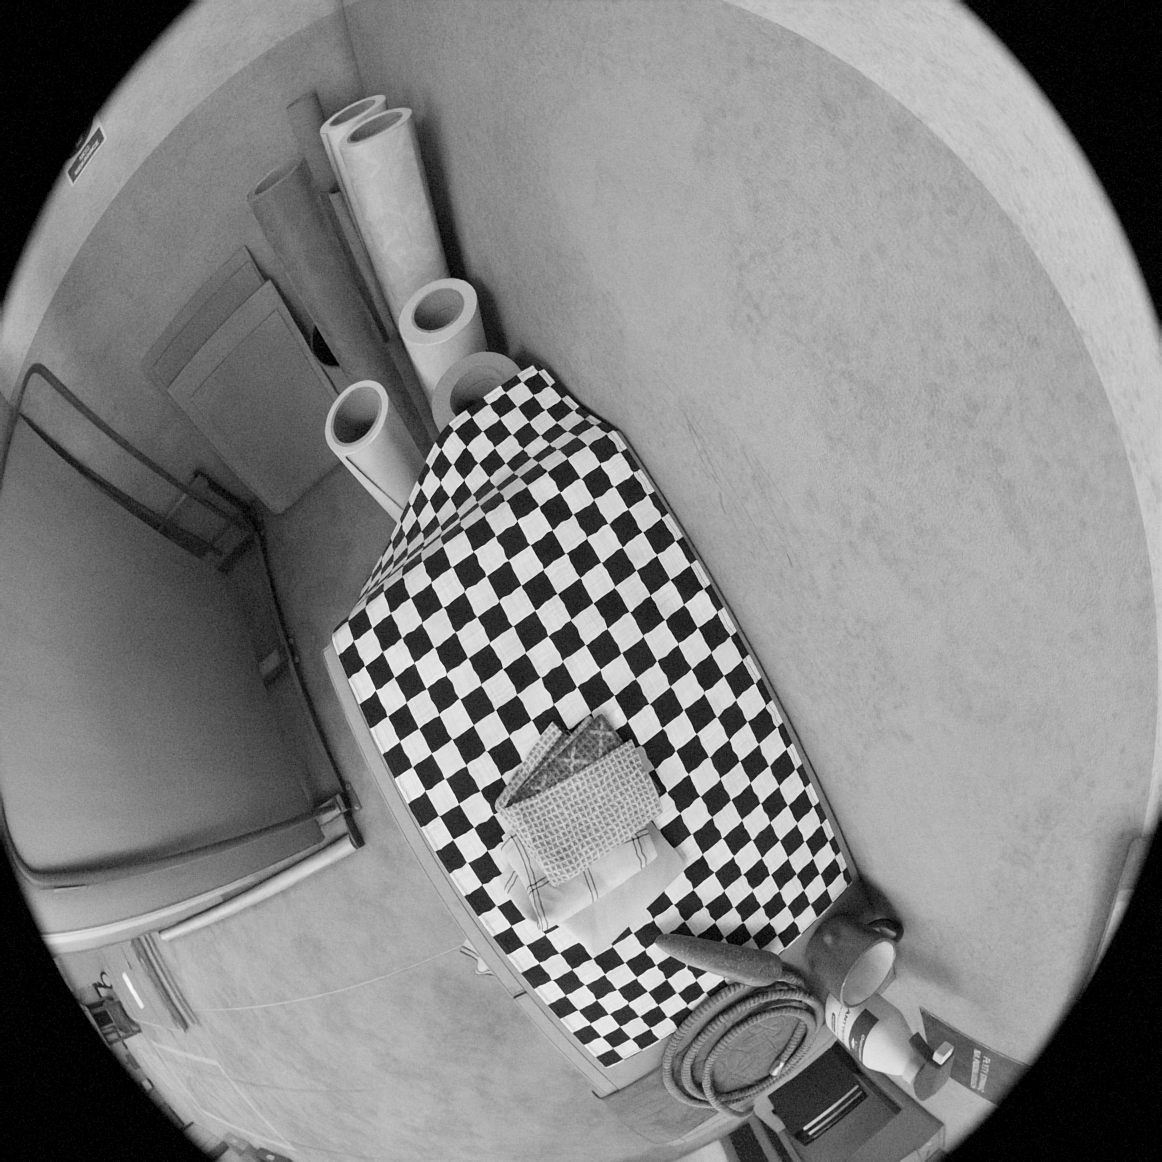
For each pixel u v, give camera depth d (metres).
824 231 0.130
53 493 0.334
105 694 0.449
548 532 0.435
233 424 1.106
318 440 1.441
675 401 0.334
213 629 1.096
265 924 1.139
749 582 0.365
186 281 0.645
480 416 0.515
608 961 0.342
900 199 0.086
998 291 0.067
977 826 0.156
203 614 1.058
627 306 0.318
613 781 0.367
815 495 0.233
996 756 0.136
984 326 0.081
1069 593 0.075
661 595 0.424
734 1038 0.308
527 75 0.210
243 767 0.954
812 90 0.083
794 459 0.236
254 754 1.050
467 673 0.405
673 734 0.396
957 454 0.122
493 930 0.348
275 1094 0.760
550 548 0.432
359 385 0.533
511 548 0.430
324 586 1.481
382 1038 1.054
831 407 0.187
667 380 0.327
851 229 0.117
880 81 0.054
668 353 0.305
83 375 0.447
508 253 0.475
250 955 1.075
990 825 0.142
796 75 0.082
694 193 0.183
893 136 0.069
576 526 0.437
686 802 0.381
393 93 0.454
